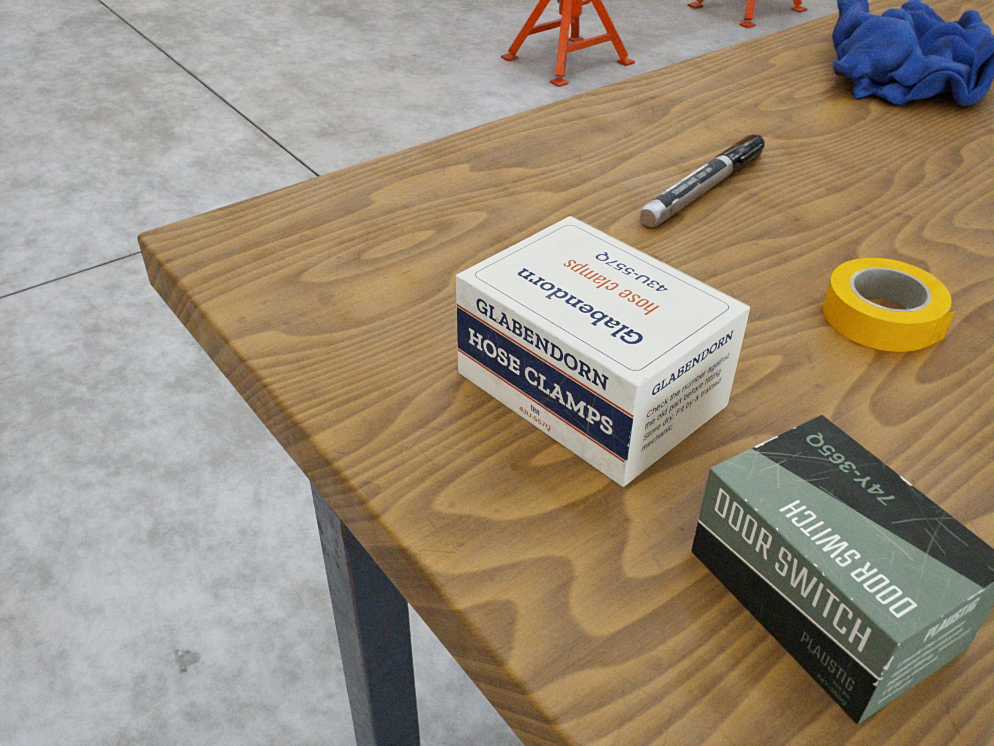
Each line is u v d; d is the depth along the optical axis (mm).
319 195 605
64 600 1339
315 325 496
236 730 1187
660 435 408
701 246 561
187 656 1269
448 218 583
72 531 1438
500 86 2777
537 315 404
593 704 327
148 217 2170
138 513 1467
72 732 1183
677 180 625
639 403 376
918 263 548
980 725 322
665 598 362
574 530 388
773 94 736
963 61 728
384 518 392
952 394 457
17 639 1288
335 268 539
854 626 305
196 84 2769
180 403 1669
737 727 320
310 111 2629
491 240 564
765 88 745
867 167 642
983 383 464
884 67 718
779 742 316
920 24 774
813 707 326
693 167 639
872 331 479
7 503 1481
